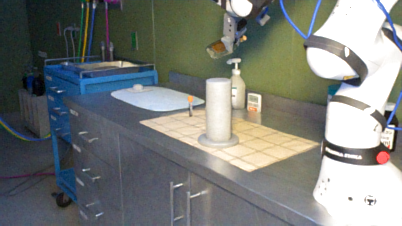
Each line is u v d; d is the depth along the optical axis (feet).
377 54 2.424
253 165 3.470
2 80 13.147
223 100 3.828
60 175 8.134
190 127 4.526
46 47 12.282
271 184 3.117
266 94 5.353
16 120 13.684
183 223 4.025
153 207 4.474
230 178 3.221
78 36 10.199
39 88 12.402
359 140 2.602
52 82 7.306
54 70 7.133
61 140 12.295
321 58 2.372
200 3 6.207
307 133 4.327
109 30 8.795
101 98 5.911
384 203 2.587
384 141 3.746
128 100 5.635
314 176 3.263
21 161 10.695
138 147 4.506
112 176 5.223
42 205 8.387
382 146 2.676
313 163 3.525
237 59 5.209
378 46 2.409
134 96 5.839
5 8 12.754
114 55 8.270
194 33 6.459
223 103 3.837
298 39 4.876
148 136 4.233
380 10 2.323
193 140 4.095
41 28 12.324
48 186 9.245
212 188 3.530
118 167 5.026
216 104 3.835
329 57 2.338
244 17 3.482
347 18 2.358
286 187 3.068
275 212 2.866
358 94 2.639
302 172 3.338
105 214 5.646
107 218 5.613
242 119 4.834
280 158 3.627
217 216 3.545
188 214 3.666
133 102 5.521
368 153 2.609
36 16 12.489
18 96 13.364
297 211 2.720
